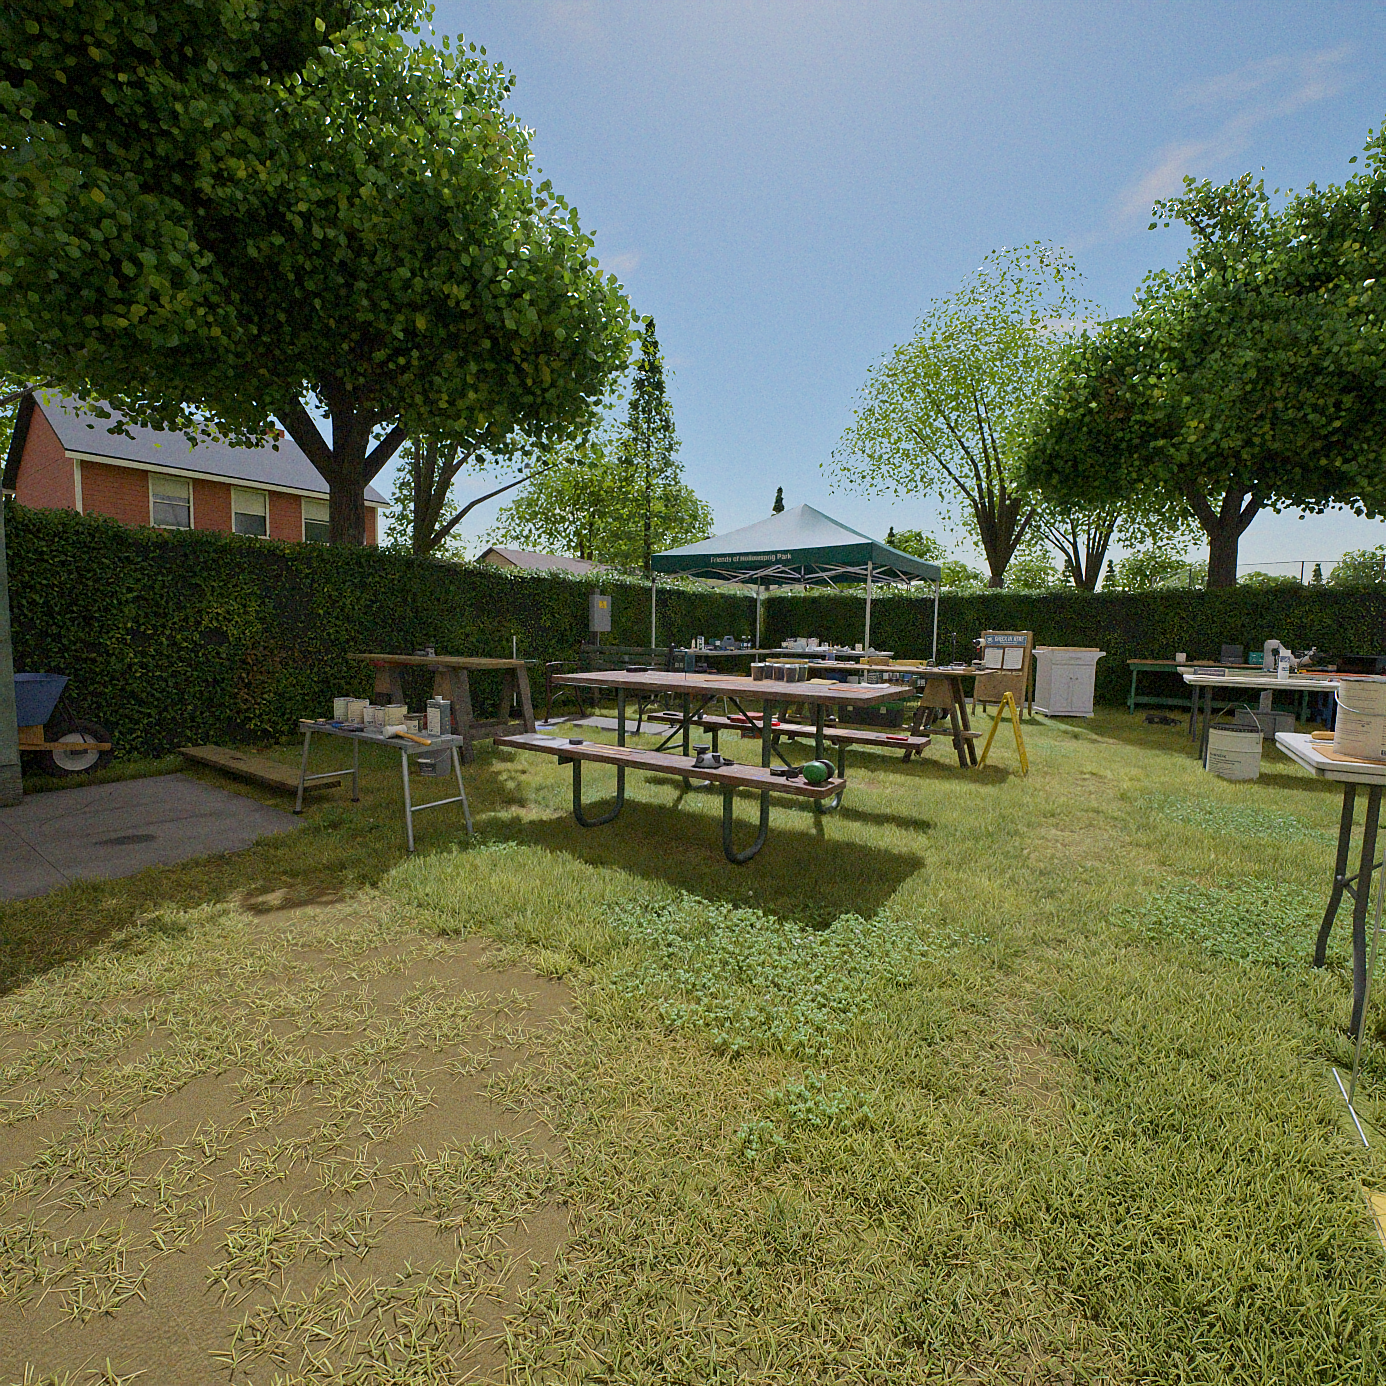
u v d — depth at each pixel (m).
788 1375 0.882
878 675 7.794
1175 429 7.894
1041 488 9.857
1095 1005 1.793
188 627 4.956
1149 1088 1.406
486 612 7.257
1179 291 8.087
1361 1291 0.967
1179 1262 1.017
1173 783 4.423
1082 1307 0.963
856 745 5.903
